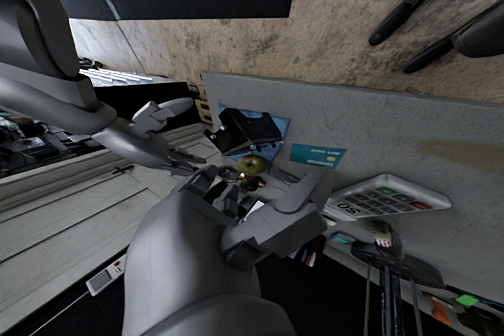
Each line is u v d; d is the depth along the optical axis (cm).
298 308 38.6
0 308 43.6
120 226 67.4
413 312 39.1
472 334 35.5
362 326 36.5
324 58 64.4
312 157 22.2
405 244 26.5
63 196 78.2
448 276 26.9
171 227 5.6
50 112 10.2
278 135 21.0
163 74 139.1
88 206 75.2
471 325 28.6
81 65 184.3
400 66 54.1
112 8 109.3
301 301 39.8
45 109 10.0
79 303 37.2
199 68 108.6
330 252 49.4
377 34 50.2
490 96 48.5
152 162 17.0
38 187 75.7
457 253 21.2
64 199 77.9
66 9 143.1
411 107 11.7
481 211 15.0
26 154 79.2
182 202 7.3
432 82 52.9
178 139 127.8
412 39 48.2
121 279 41.6
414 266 26.6
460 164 12.9
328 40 59.3
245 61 85.1
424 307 39.1
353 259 48.0
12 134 103.6
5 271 51.7
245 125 16.3
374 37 51.2
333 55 62.0
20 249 56.6
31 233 62.8
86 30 153.4
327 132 17.6
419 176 15.7
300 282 43.2
